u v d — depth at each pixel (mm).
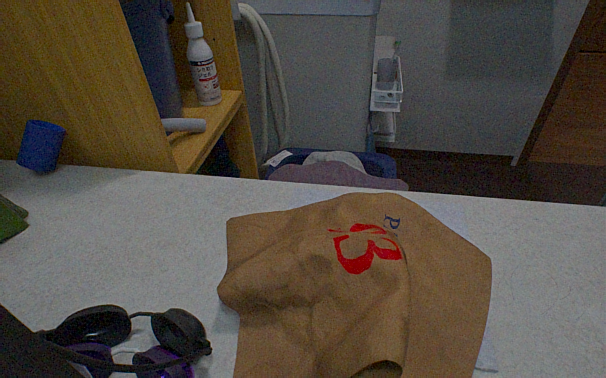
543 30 1349
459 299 323
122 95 455
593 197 1572
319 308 297
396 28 1418
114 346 306
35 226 419
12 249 392
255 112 1105
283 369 284
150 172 497
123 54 417
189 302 338
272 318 311
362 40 918
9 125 518
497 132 1657
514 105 1559
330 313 292
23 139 467
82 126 500
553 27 1338
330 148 1155
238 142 904
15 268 372
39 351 123
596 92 2373
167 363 223
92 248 391
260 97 989
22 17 404
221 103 755
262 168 1184
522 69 1454
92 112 481
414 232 384
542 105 1538
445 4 1338
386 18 1399
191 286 351
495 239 392
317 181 917
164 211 435
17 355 115
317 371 267
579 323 315
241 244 387
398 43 1027
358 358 224
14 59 443
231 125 873
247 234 394
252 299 303
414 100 1610
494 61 1449
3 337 110
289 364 286
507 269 361
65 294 347
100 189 470
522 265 365
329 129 1108
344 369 232
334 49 941
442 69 1500
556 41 1368
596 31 2819
